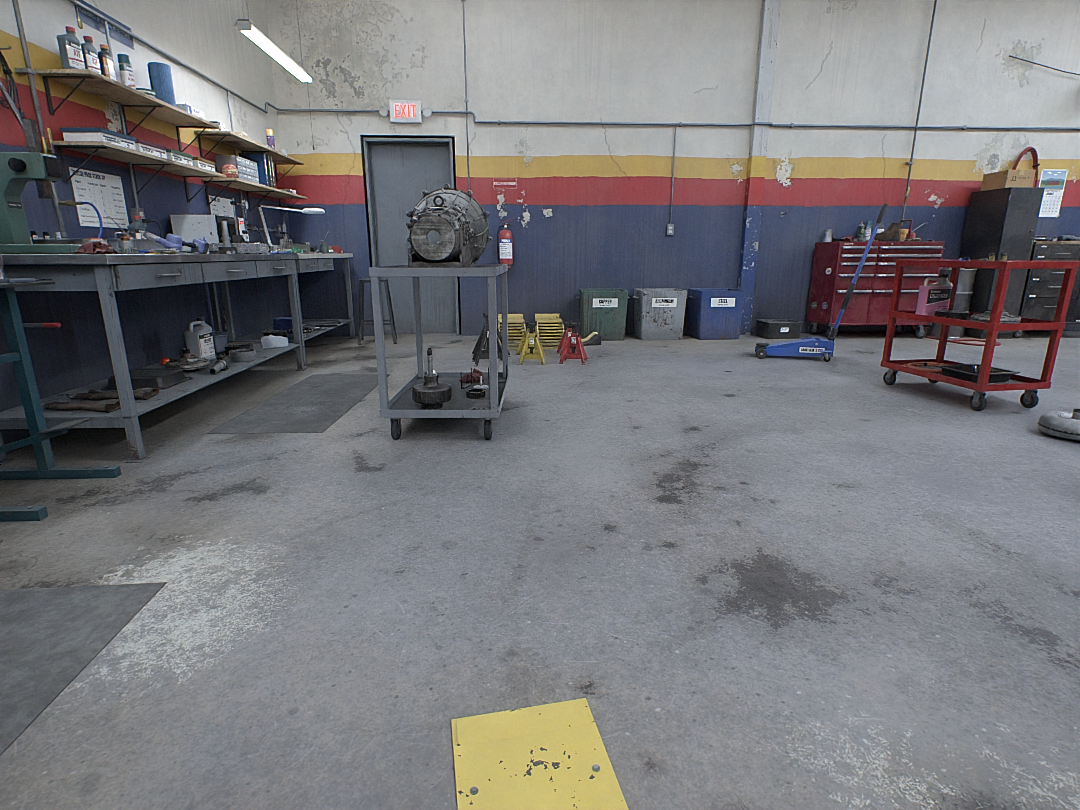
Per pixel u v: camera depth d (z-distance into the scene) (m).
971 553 1.805
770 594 1.589
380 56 5.804
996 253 6.073
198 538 1.901
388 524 1.999
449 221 2.745
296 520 2.029
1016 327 3.273
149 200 3.788
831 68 6.049
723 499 2.201
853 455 2.679
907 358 5.141
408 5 5.702
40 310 2.900
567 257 6.404
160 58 3.929
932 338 6.308
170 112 3.693
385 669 1.303
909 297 6.161
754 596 1.580
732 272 6.541
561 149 6.115
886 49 6.029
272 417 3.268
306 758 1.074
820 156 6.269
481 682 1.264
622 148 6.144
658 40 5.897
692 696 1.224
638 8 5.813
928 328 6.408
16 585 1.633
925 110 6.204
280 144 5.962
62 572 1.699
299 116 5.905
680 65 5.967
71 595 1.569
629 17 5.830
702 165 6.229
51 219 2.977
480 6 5.737
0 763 1.063
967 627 1.449
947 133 6.276
